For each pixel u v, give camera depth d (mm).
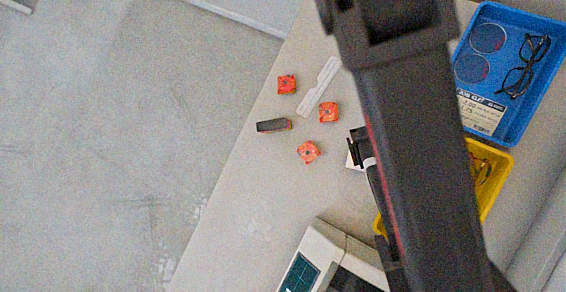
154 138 1821
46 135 2047
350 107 652
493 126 574
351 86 654
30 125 2091
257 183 694
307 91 679
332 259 510
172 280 734
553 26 537
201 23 1791
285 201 674
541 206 548
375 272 491
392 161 173
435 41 147
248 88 1684
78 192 1943
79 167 1955
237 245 696
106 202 1881
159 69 1846
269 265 674
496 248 564
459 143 165
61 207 1971
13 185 2093
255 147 701
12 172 2104
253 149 702
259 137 701
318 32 681
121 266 1820
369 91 164
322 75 671
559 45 542
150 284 1760
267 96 702
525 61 552
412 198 178
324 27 169
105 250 1858
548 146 554
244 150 708
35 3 2158
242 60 1705
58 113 2033
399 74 159
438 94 159
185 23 1820
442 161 169
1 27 2230
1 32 2227
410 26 160
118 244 1837
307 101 675
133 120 1870
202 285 712
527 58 569
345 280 577
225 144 1696
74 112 1997
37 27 2137
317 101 671
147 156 1825
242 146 710
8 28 2211
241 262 691
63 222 1958
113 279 1829
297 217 665
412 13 151
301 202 665
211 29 1771
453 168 169
